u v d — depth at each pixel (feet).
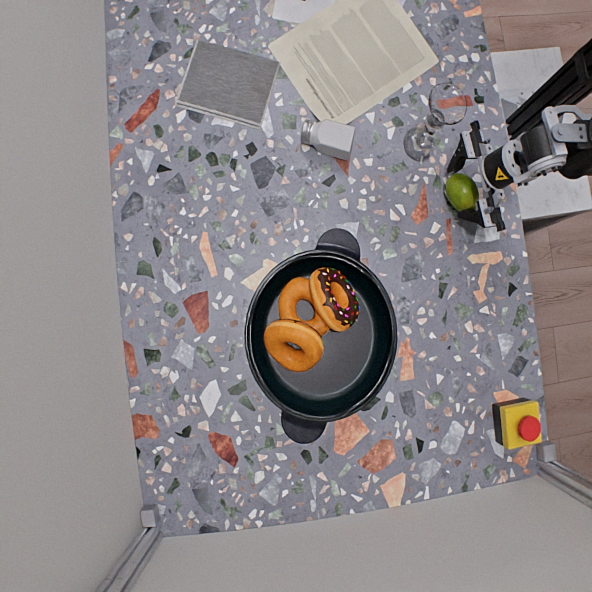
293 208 2.576
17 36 1.632
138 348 2.528
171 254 2.559
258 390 2.518
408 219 2.576
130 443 2.425
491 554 1.798
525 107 3.267
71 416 1.804
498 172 2.069
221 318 2.540
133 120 2.604
